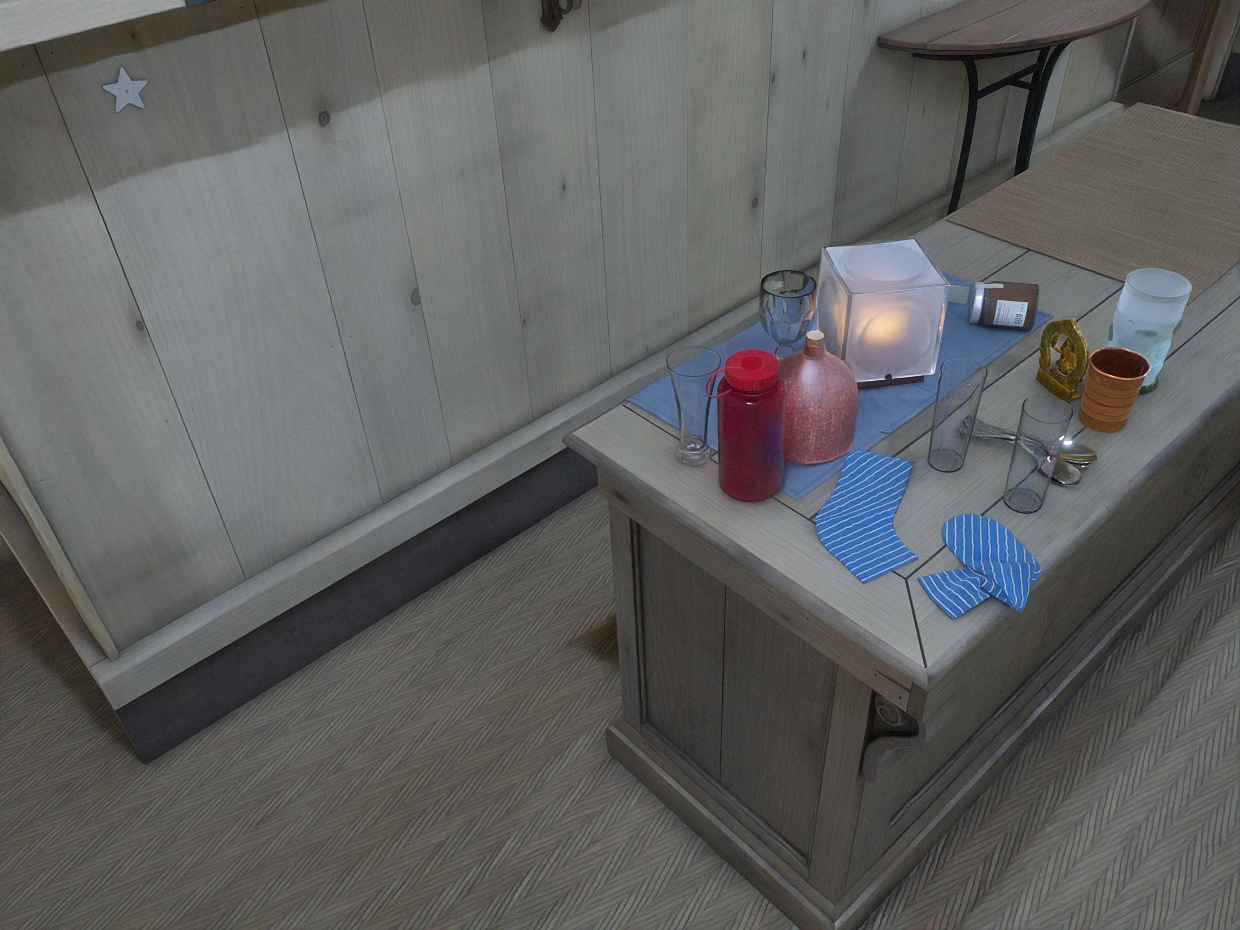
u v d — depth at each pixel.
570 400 2.494
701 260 2.590
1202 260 1.833
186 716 2.087
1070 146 2.231
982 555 1.300
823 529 1.345
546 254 2.223
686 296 2.613
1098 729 2.032
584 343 2.435
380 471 2.183
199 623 1.985
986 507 1.373
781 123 2.557
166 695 2.028
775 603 1.373
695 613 1.596
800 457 1.448
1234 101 4.420
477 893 1.832
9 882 1.891
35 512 1.687
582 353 2.446
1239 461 2.356
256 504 2.004
